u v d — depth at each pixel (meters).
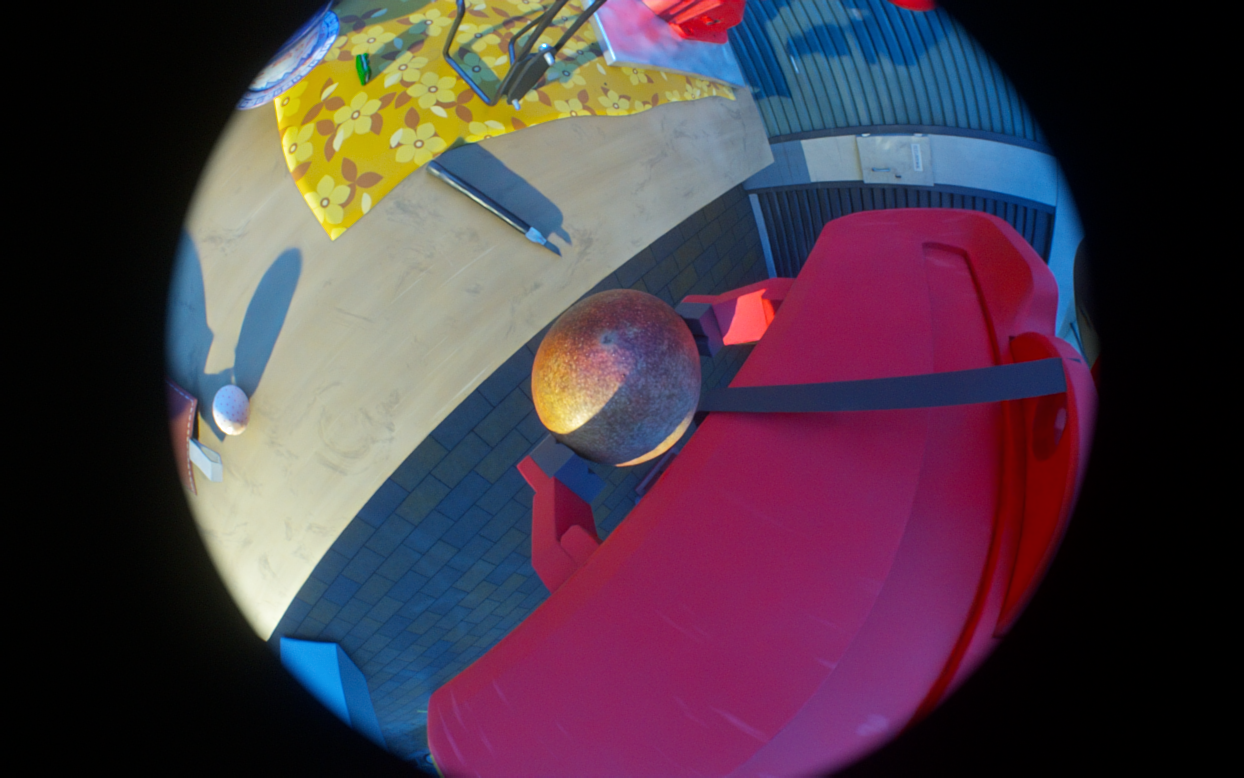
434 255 0.184
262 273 0.090
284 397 0.115
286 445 0.116
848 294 0.057
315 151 0.092
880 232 0.070
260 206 0.073
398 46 0.095
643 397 0.067
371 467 0.171
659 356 0.069
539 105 0.197
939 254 0.053
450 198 0.179
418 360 0.191
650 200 0.306
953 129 0.557
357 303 0.151
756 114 0.421
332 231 0.124
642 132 0.276
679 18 0.218
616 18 0.190
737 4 0.189
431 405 0.203
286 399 0.117
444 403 0.211
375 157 0.129
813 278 0.068
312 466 0.133
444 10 0.099
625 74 0.239
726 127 0.369
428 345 0.195
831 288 0.062
